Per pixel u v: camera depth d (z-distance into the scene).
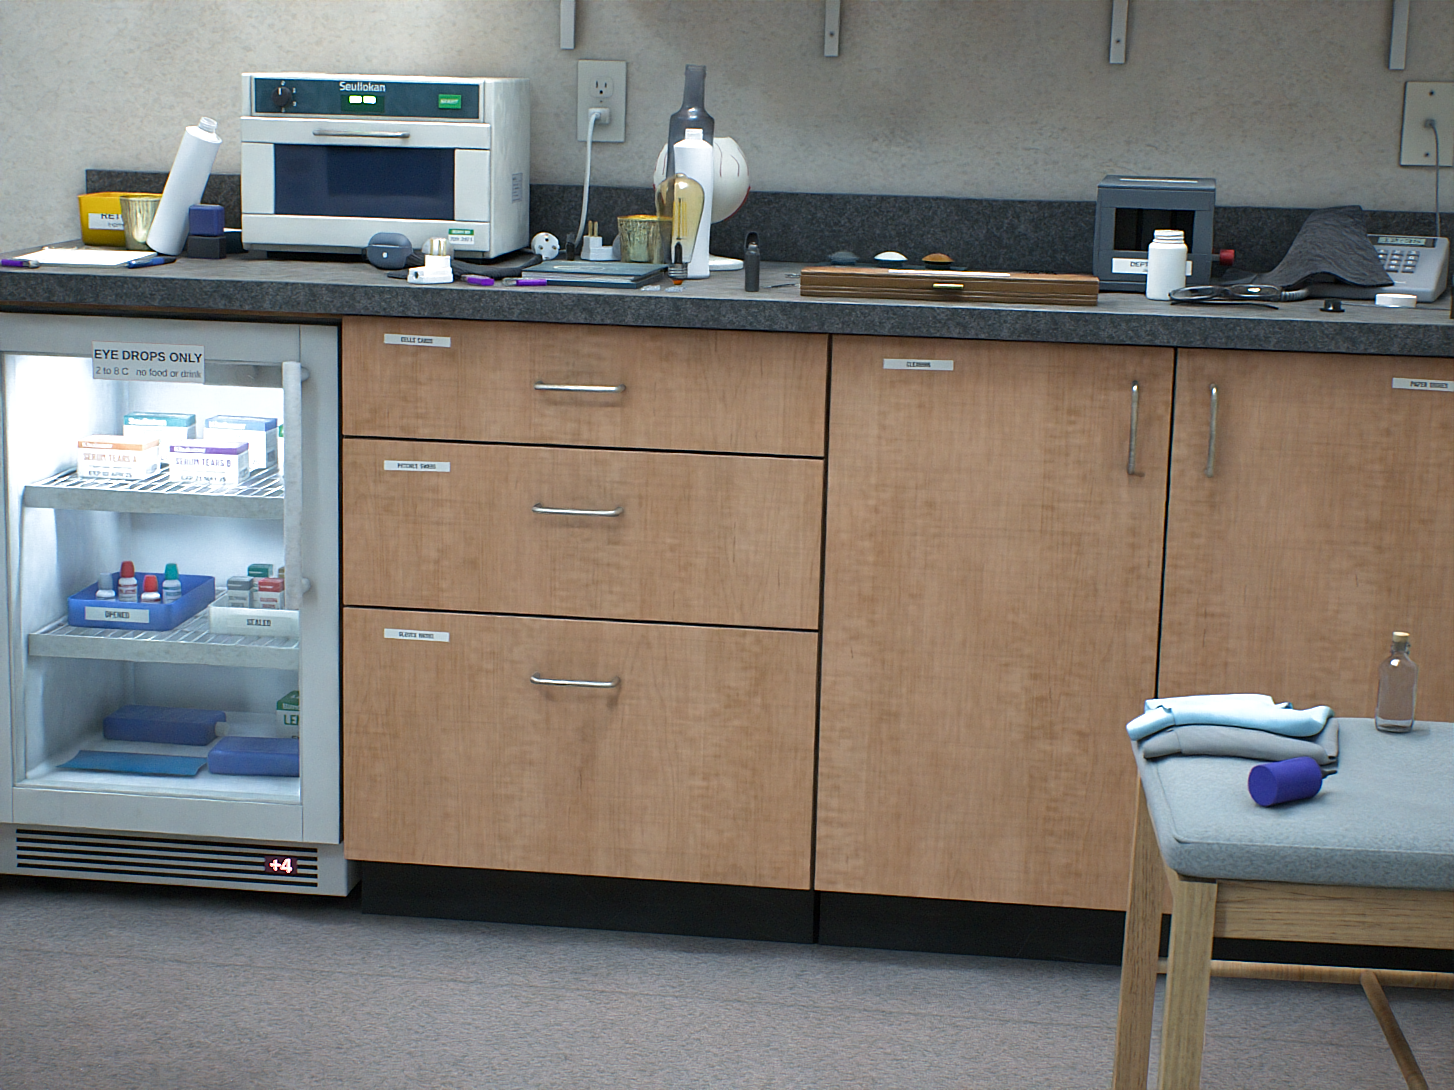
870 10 3.647
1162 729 2.645
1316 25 3.571
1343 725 2.685
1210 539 3.161
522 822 3.348
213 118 3.802
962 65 3.644
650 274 3.365
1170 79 3.610
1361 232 3.434
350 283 3.224
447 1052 3.020
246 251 3.632
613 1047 3.048
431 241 3.269
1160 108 3.619
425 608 3.312
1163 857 2.549
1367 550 3.139
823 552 3.247
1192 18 3.591
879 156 3.683
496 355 3.237
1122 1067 2.804
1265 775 2.380
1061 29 3.617
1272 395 3.119
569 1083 2.939
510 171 3.578
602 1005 3.180
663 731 3.300
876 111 3.672
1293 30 3.576
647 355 3.212
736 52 3.683
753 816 3.305
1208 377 3.125
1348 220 3.448
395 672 3.333
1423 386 3.093
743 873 3.321
